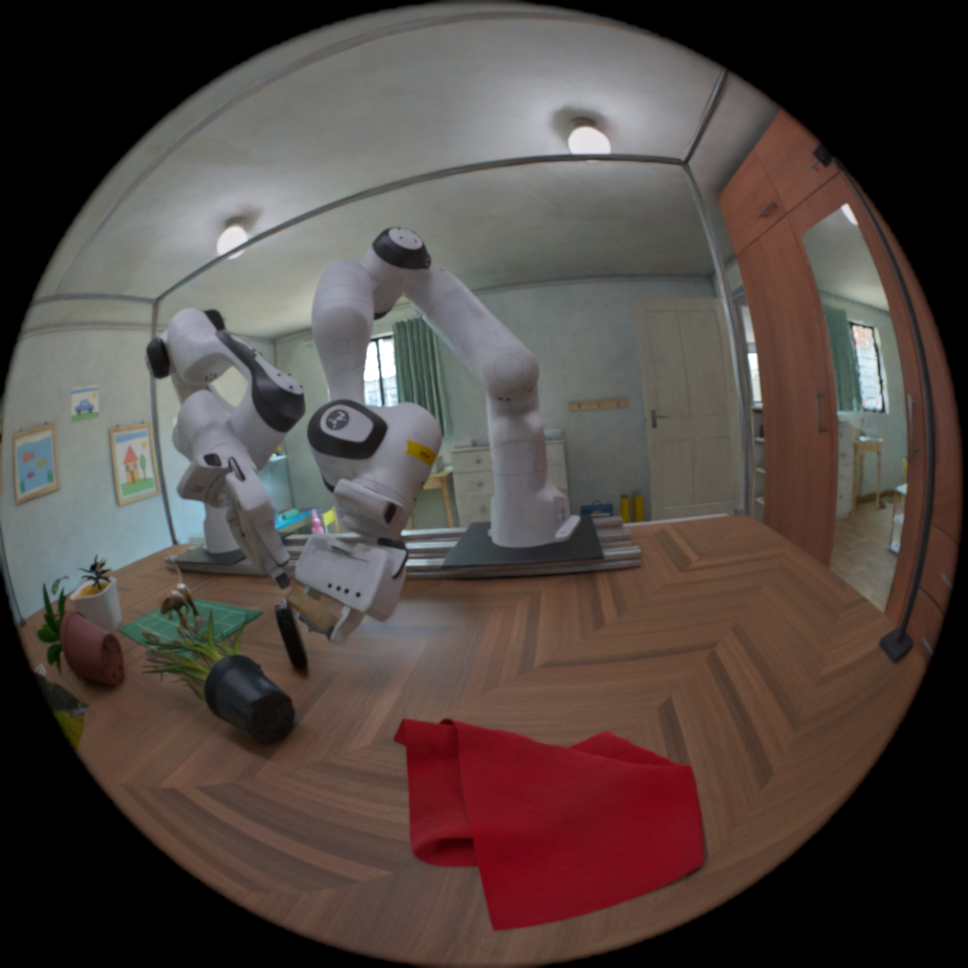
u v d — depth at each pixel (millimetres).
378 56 542
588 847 190
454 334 752
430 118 980
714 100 359
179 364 572
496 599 660
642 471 3443
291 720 350
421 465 522
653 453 3231
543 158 787
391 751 327
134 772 192
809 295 971
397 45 497
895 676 179
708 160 1119
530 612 600
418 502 3879
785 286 1129
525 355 683
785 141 546
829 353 950
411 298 754
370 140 1060
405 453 510
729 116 684
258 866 147
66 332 1252
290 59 392
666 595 575
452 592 708
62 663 320
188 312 592
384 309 761
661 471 3244
